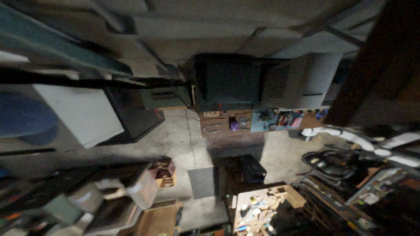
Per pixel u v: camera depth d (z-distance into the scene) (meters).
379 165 2.805
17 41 0.123
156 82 0.858
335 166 2.047
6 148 0.386
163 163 1.726
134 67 0.430
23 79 0.603
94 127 0.486
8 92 0.314
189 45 0.258
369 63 0.074
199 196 2.596
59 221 1.170
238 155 2.147
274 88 0.365
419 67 0.072
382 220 2.842
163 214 2.332
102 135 0.520
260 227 1.889
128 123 0.694
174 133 1.652
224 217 3.426
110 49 0.267
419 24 0.059
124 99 0.684
